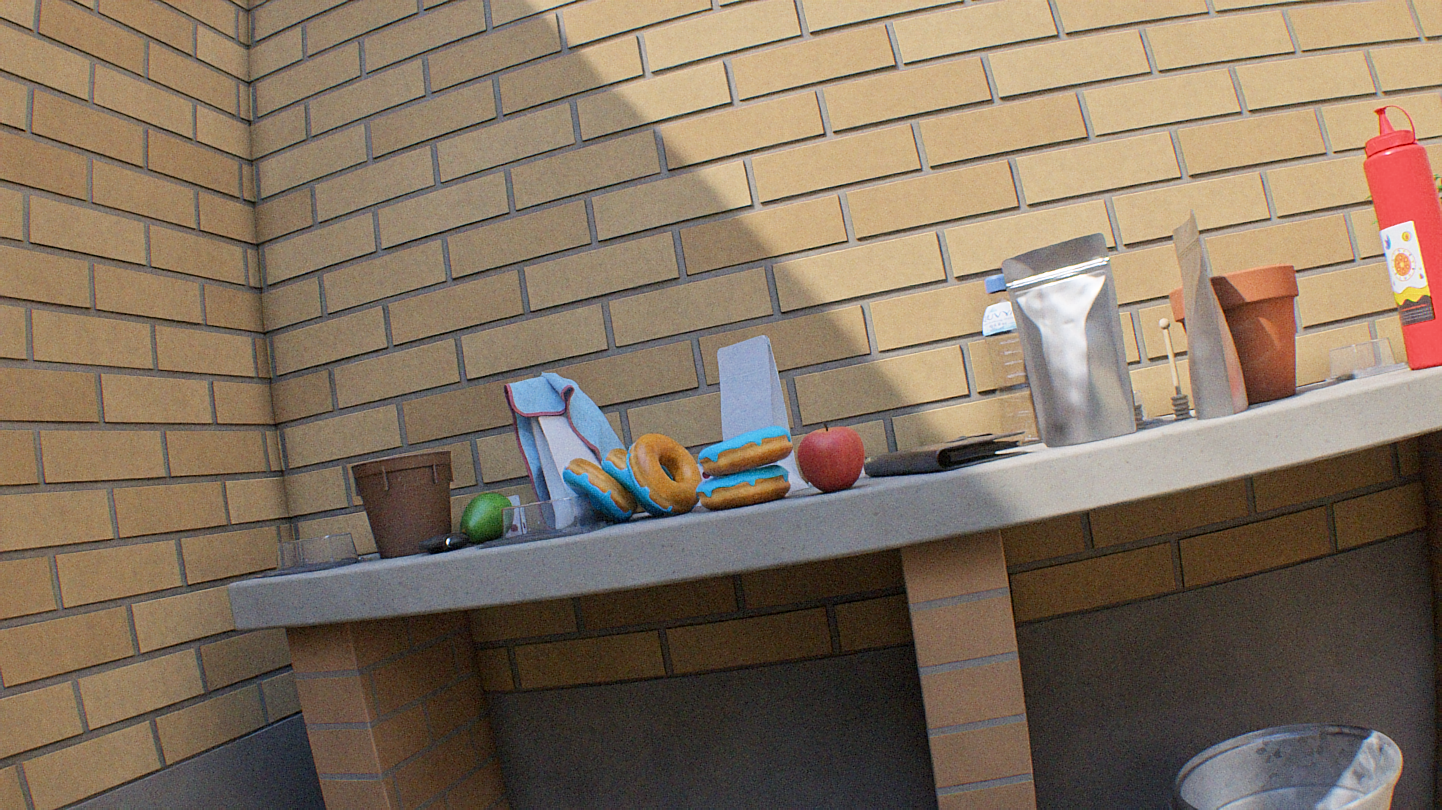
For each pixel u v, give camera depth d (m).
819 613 1.210
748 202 1.247
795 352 1.228
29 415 0.926
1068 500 0.822
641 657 1.262
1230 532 1.088
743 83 1.254
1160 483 0.802
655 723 1.254
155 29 1.219
